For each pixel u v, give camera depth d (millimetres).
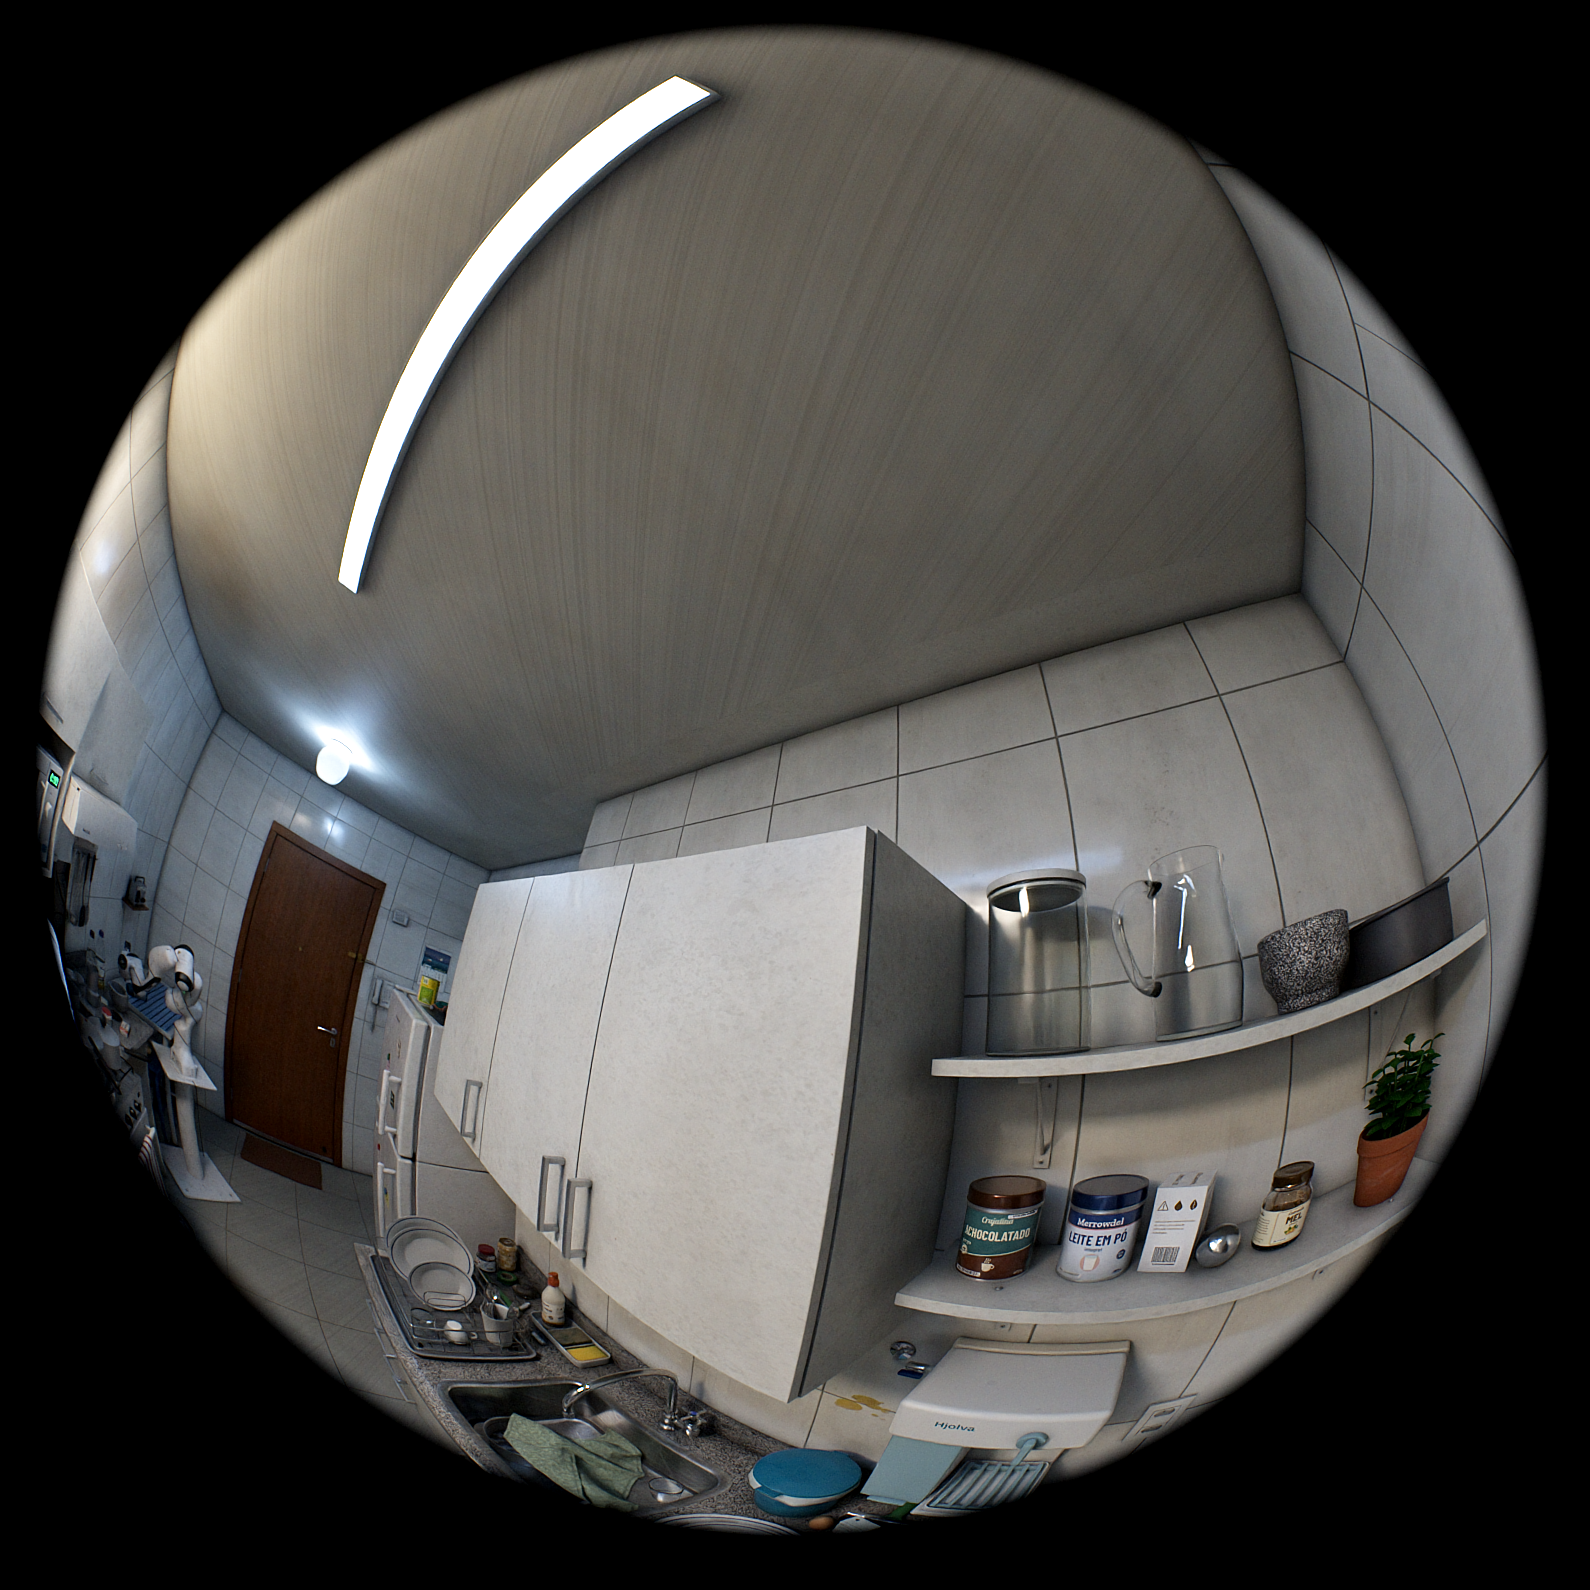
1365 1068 165
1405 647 198
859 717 1022
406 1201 650
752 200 225
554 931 766
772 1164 342
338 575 676
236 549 534
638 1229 364
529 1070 628
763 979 457
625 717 1129
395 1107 837
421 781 1728
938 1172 459
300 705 1262
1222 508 424
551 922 788
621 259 286
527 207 172
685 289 334
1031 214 182
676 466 564
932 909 569
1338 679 383
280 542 573
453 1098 768
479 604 815
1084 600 657
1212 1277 115
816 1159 324
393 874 2410
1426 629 140
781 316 368
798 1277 258
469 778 1604
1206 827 492
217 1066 806
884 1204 352
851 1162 330
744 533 661
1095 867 583
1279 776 433
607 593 786
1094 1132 403
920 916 534
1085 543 567
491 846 2423
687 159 162
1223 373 252
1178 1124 336
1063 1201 369
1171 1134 334
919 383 425
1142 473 439
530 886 920
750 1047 424
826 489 581
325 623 846
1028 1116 469
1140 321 254
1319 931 244
